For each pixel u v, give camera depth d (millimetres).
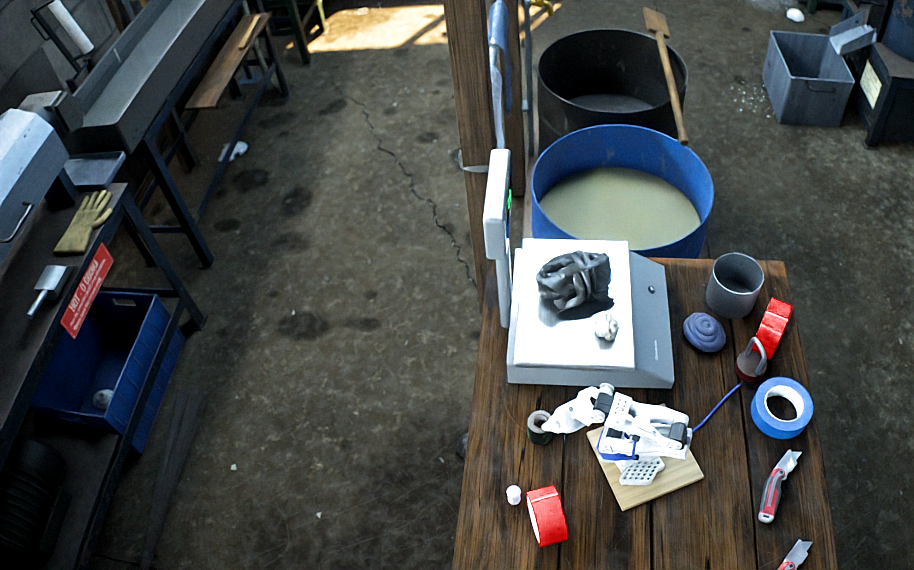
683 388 1320
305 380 2371
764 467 1191
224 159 2853
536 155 2698
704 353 1365
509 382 1354
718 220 2649
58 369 2244
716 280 1369
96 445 2042
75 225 1923
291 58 3753
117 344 2552
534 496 1121
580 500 1200
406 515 2022
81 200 2023
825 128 2951
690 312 1433
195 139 3362
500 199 1114
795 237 2552
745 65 3312
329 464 2155
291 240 2817
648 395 1323
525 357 1285
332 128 3277
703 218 2033
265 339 2503
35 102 1865
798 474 1172
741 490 1170
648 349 1304
